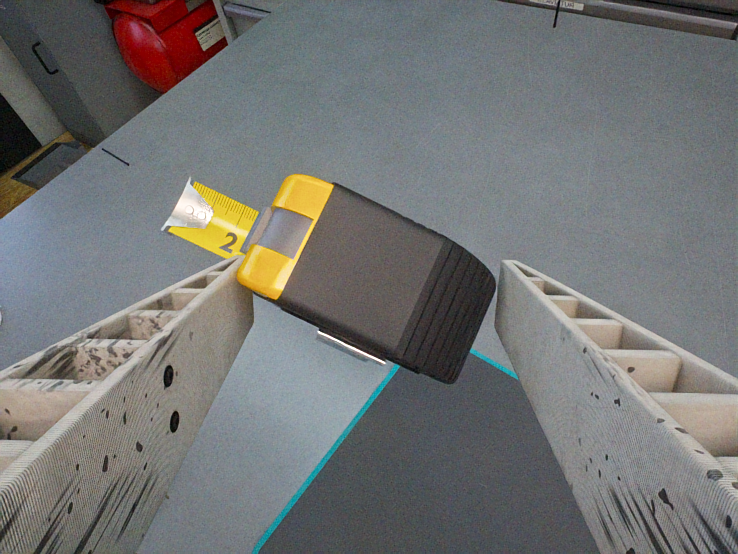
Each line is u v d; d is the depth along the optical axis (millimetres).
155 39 1634
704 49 683
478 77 701
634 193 542
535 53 721
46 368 78
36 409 70
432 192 577
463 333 130
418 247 120
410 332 119
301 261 117
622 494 71
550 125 624
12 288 559
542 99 657
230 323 124
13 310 540
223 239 169
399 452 403
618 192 546
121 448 71
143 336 98
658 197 535
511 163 591
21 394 69
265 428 430
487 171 588
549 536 356
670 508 59
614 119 618
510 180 575
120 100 1927
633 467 68
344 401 437
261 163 642
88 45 1750
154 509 82
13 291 557
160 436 84
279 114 701
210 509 395
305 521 380
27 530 52
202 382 104
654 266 484
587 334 96
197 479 410
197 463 418
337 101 704
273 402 443
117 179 654
